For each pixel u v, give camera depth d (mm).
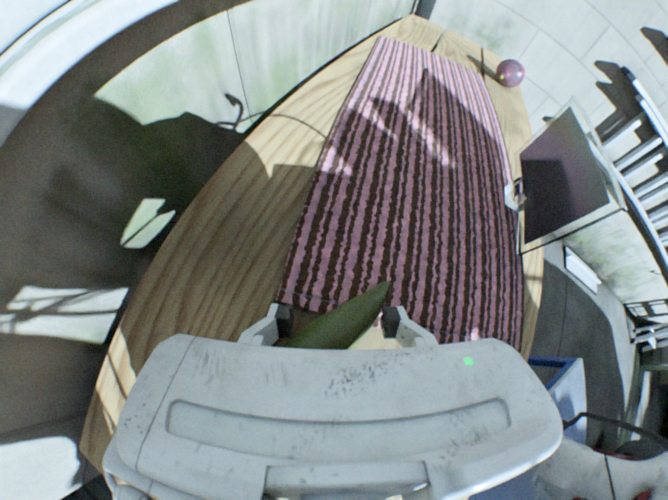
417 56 328
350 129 230
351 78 275
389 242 190
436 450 54
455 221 205
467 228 204
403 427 66
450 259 191
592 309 1020
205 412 65
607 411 730
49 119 52
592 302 1039
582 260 1146
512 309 181
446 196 214
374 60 298
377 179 210
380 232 192
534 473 234
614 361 886
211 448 51
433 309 174
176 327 151
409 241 192
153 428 50
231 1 113
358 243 187
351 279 176
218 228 183
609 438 628
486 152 250
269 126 226
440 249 193
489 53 451
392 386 81
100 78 70
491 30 521
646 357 830
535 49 473
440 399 73
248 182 200
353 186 205
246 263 176
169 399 64
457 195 216
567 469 175
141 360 137
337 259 180
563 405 294
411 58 320
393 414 69
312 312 169
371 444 60
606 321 1002
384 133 234
